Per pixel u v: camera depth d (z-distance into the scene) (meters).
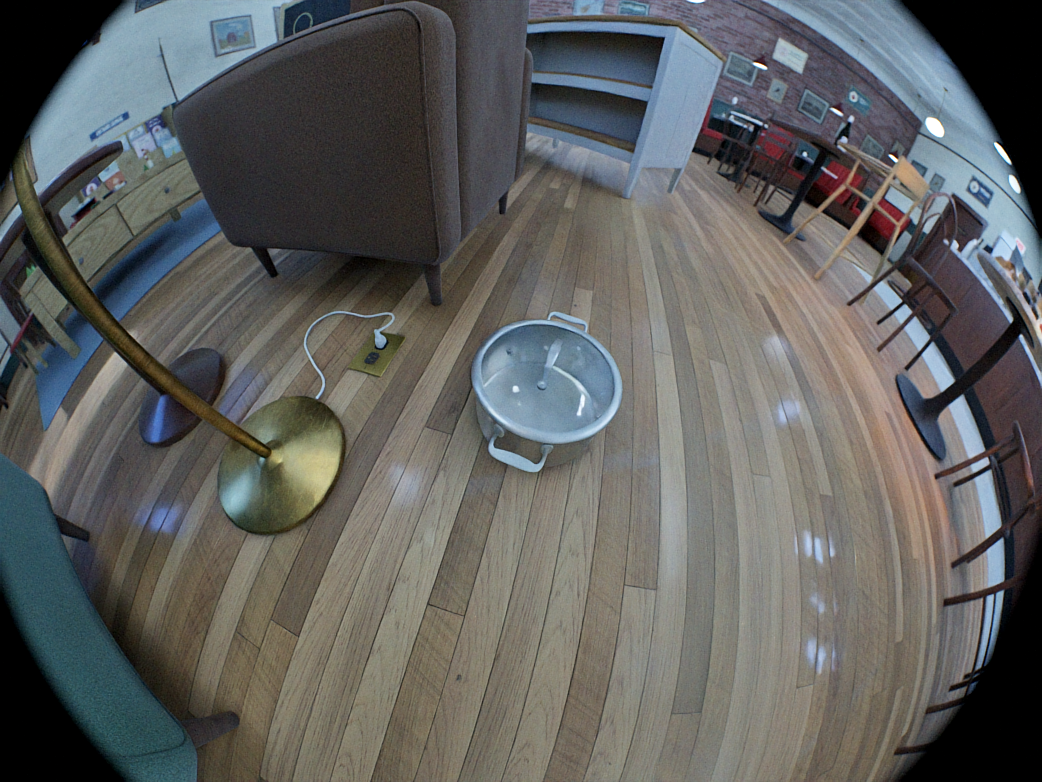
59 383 0.425
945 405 0.501
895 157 1.853
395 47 0.236
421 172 0.395
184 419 0.435
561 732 0.253
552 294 0.760
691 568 0.387
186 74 1.013
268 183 0.432
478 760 0.225
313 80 0.266
